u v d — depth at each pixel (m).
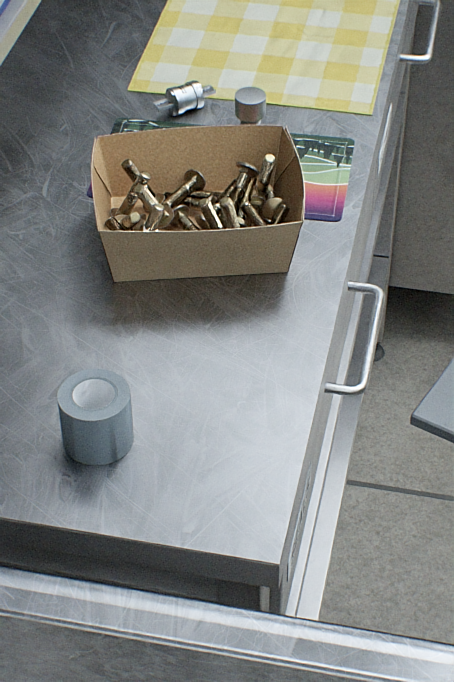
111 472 1.027
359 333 2.109
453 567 2.075
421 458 2.239
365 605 2.025
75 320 1.152
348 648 0.912
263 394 1.087
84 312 1.160
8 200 1.276
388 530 2.129
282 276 1.193
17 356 1.120
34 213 1.261
